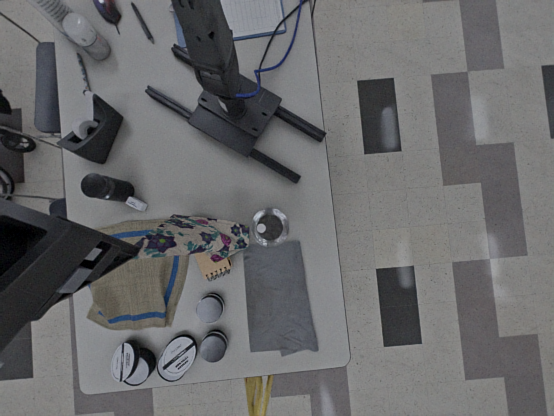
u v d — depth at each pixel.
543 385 1.120
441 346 1.126
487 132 1.167
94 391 0.395
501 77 1.178
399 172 1.158
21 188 1.151
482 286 1.138
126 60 0.417
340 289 0.402
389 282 1.137
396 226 1.148
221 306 0.376
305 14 0.421
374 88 1.174
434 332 1.129
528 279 1.139
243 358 0.397
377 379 1.120
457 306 1.134
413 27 1.187
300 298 0.394
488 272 1.140
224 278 0.402
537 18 1.190
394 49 1.182
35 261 0.067
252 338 0.398
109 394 1.115
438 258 1.142
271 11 0.416
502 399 1.117
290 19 0.420
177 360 0.366
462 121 1.169
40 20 1.184
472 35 1.186
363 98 1.172
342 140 1.164
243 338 0.399
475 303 1.134
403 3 1.191
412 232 1.147
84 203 0.407
